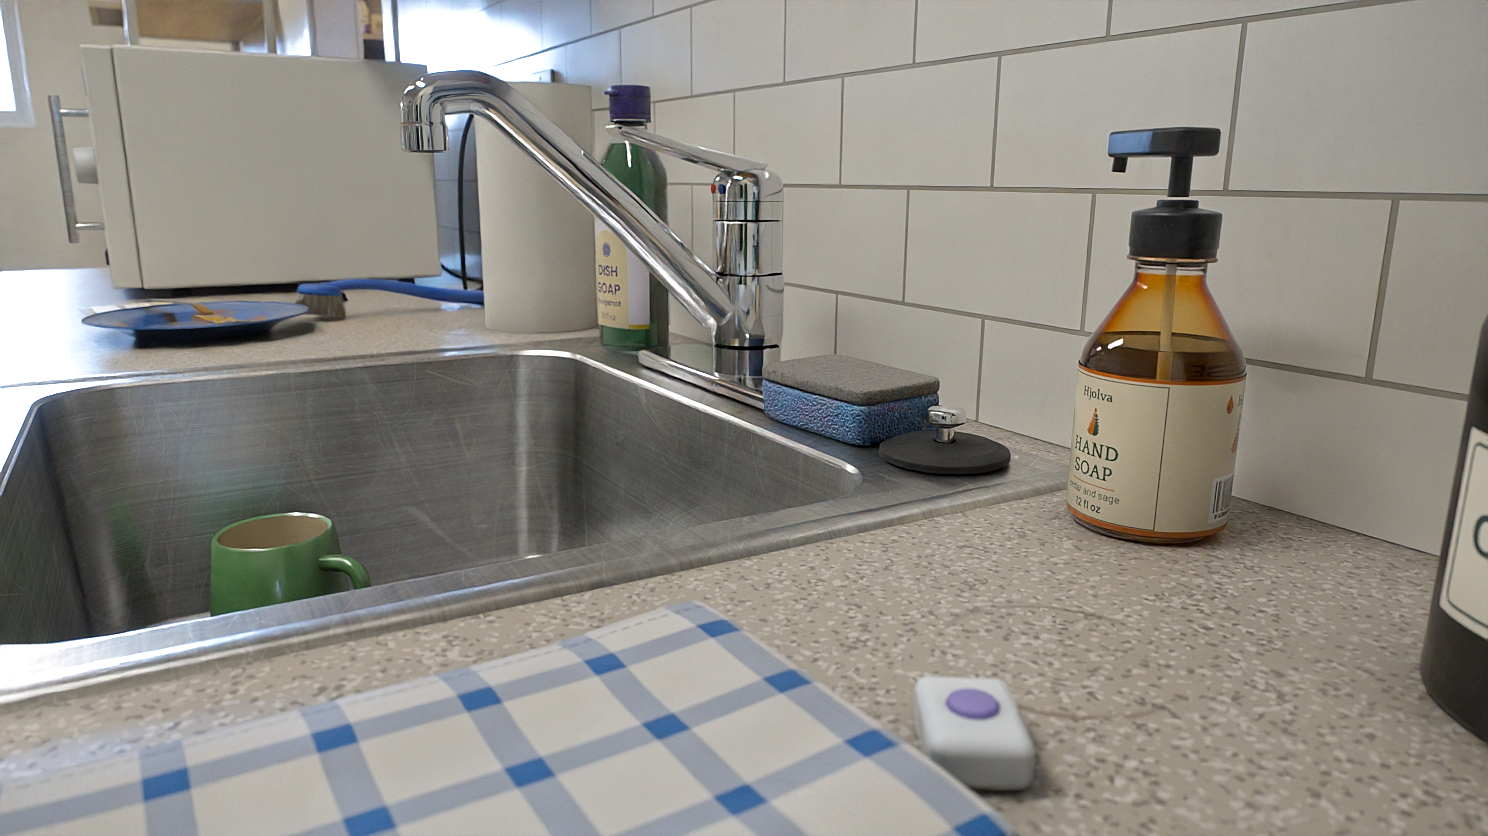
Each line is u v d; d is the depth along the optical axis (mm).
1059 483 483
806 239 753
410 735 244
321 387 772
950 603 352
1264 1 433
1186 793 243
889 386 551
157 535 729
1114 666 307
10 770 249
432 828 211
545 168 591
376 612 332
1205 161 466
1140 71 490
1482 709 265
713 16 832
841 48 690
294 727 247
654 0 919
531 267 942
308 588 653
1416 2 382
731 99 823
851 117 690
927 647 319
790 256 775
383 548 814
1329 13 410
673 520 689
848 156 697
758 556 395
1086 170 525
